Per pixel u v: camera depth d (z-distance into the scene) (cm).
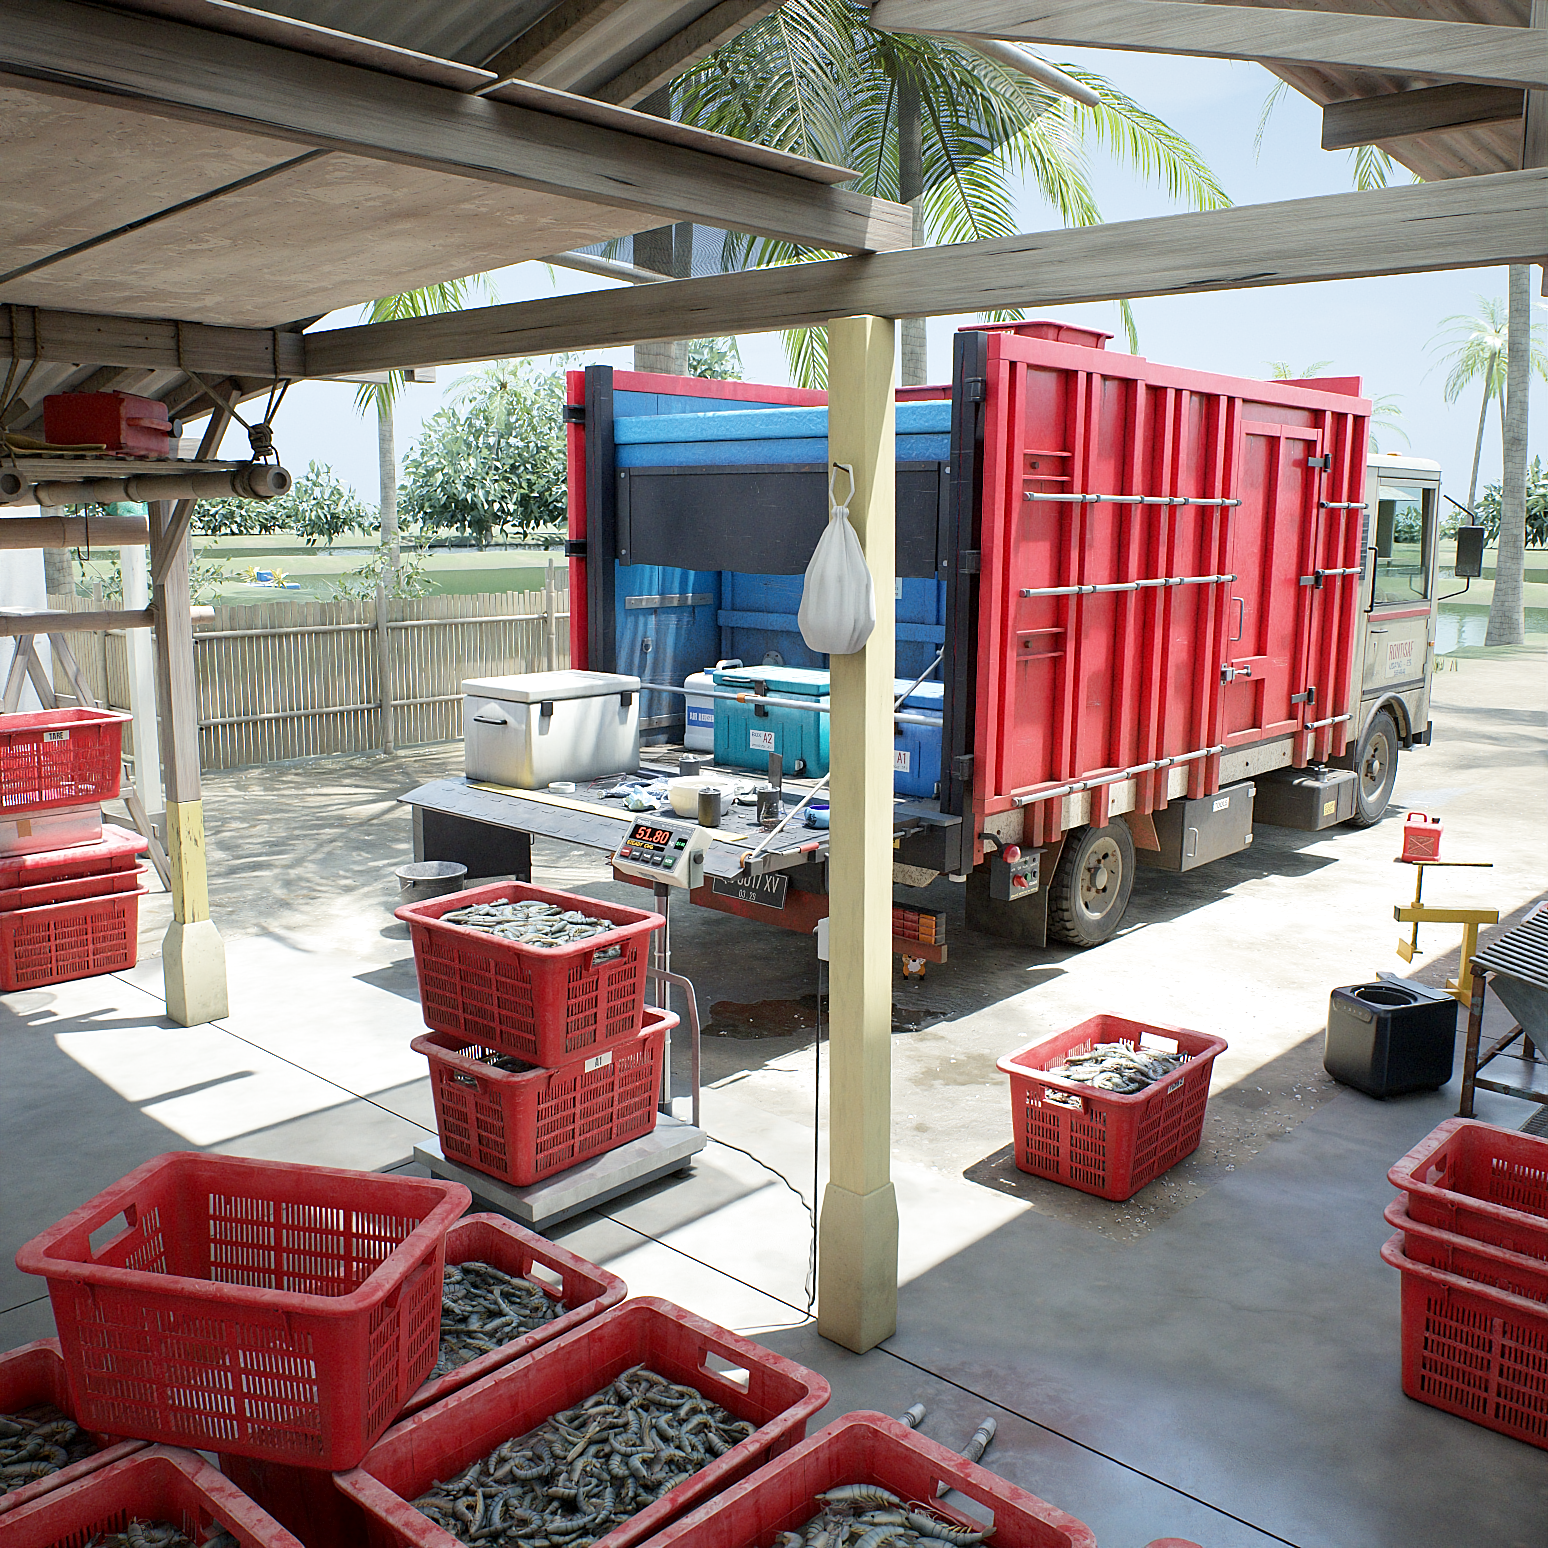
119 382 432.0
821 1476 235.6
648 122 227.0
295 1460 225.8
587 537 629.0
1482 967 433.8
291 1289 279.4
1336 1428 291.0
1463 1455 282.4
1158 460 590.8
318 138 193.7
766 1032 512.8
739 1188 394.2
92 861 558.3
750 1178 400.2
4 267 316.2
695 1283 345.3
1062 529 528.2
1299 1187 396.5
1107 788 588.5
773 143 363.2
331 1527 241.2
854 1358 314.9
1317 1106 451.3
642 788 532.8
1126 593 561.2
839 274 285.3
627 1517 232.7
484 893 400.6
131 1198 251.0
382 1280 221.2
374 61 195.7
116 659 1047.6
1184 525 619.6
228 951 600.6
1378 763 856.1
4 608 653.1
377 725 1088.4
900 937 539.8
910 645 612.7
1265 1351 318.1
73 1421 254.2
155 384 459.7
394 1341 234.5
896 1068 480.4
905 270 274.9
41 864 542.3
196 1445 229.5
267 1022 518.0
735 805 531.4
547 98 213.8
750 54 324.8
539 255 321.9
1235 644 669.1
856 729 293.5
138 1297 224.7
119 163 239.8
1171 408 588.7
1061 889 593.1
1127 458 553.8
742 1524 222.8
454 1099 377.1
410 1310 239.5
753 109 348.1
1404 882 729.3
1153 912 671.2
